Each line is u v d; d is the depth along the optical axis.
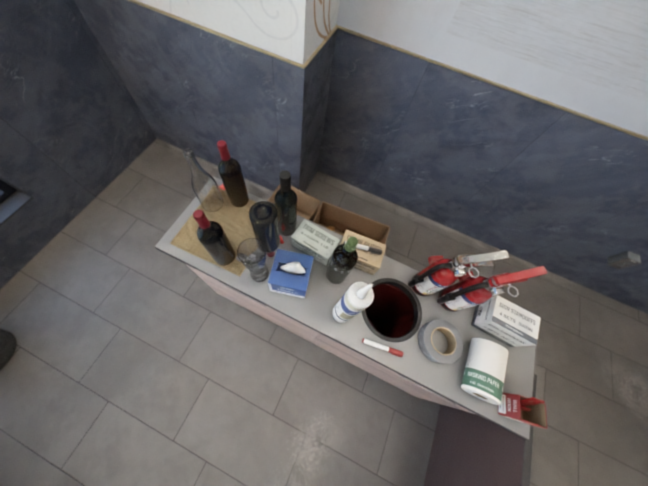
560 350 1.743
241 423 1.435
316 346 1.631
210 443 1.387
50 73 1.411
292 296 0.913
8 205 1.532
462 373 0.852
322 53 1.230
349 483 1.364
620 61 0.960
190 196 2.011
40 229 1.689
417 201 1.997
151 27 1.295
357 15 1.201
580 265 1.808
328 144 1.920
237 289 0.909
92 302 1.634
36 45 1.316
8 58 1.247
